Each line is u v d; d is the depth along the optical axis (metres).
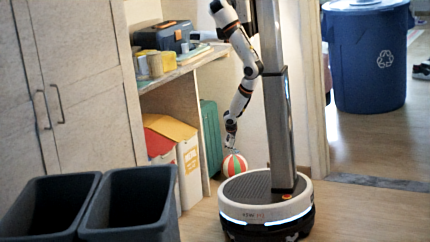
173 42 4.194
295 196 3.526
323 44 7.423
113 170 2.485
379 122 5.220
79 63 2.886
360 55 5.267
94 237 2.023
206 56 4.113
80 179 2.500
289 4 4.044
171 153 3.865
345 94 5.469
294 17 4.054
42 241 2.032
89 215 2.146
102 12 2.989
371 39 5.203
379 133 4.993
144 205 2.523
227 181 3.815
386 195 4.000
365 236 3.566
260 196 3.576
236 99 3.293
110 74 3.051
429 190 3.988
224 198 3.602
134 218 2.536
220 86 4.498
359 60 5.285
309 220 3.587
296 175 3.686
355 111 5.456
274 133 3.488
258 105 4.389
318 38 4.095
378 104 5.380
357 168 4.427
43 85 2.708
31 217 2.423
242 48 3.169
